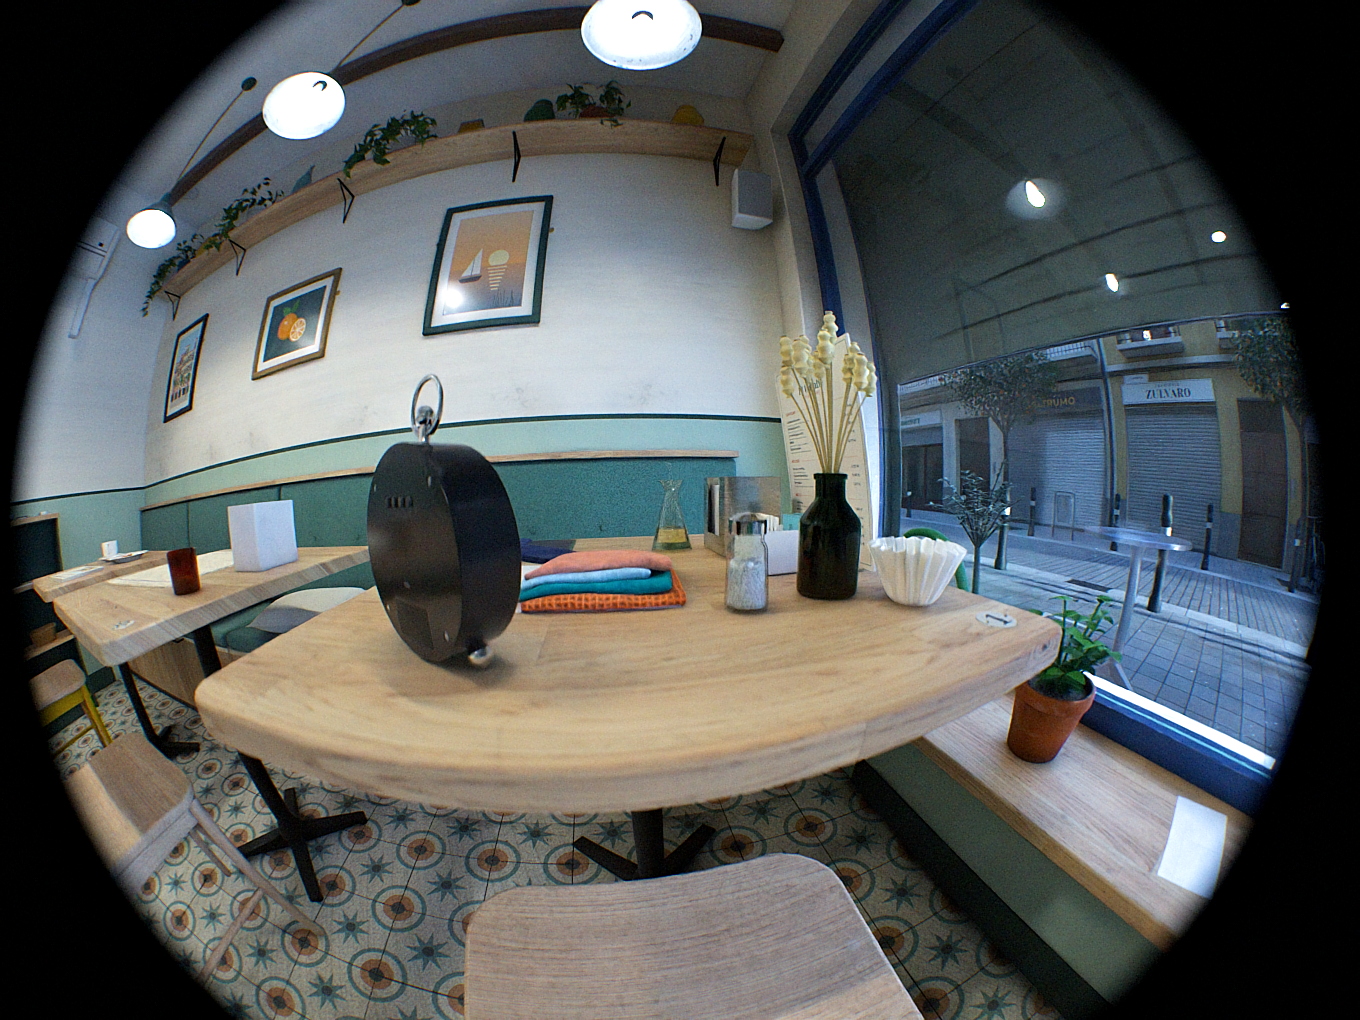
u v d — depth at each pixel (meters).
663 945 0.203
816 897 0.242
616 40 0.381
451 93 0.778
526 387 1.157
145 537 0.708
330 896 0.324
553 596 0.342
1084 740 0.287
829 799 0.828
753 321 1.249
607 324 1.172
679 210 1.146
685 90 1.031
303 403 0.994
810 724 0.162
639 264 1.157
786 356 0.358
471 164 0.962
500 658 0.237
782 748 0.150
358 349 1.018
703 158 1.106
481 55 0.588
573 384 1.182
